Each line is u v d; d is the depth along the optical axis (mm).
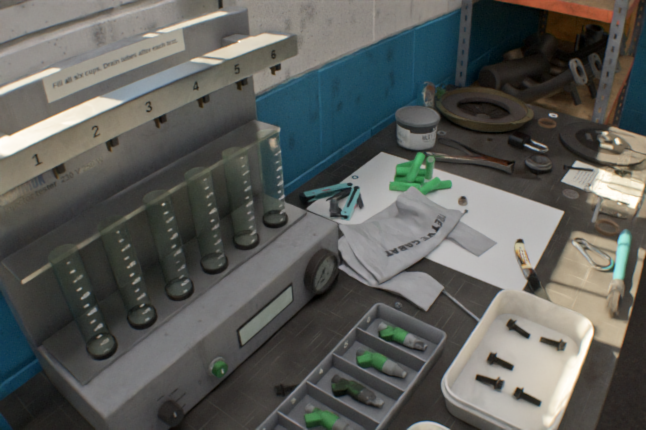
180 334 620
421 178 1096
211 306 661
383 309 769
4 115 474
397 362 710
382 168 1170
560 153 1223
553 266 872
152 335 618
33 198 533
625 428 1502
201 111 706
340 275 875
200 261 716
